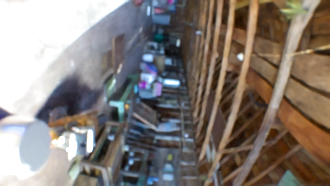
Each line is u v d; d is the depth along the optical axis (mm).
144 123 7272
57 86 1690
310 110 1303
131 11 4485
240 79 2957
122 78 4614
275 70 1962
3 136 93
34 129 106
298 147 2811
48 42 1400
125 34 4294
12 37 995
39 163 111
